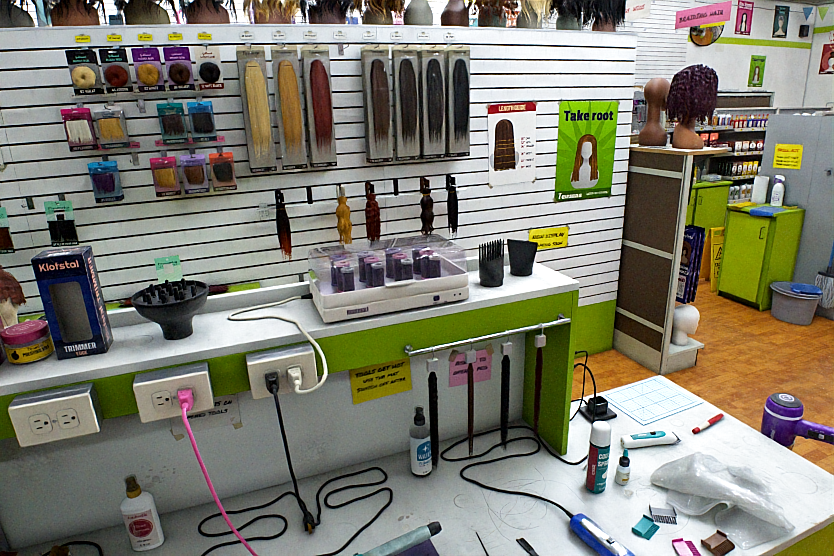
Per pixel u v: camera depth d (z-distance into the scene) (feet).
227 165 7.629
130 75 6.911
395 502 3.737
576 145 10.269
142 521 3.278
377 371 3.988
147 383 2.656
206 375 2.758
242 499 3.808
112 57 6.742
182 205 7.948
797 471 3.812
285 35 7.792
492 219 10.049
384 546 3.099
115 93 7.184
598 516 3.518
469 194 9.715
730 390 10.279
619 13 10.081
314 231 8.833
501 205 10.035
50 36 6.714
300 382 2.869
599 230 11.159
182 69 7.004
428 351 3.302
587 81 9.962
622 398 4.916
